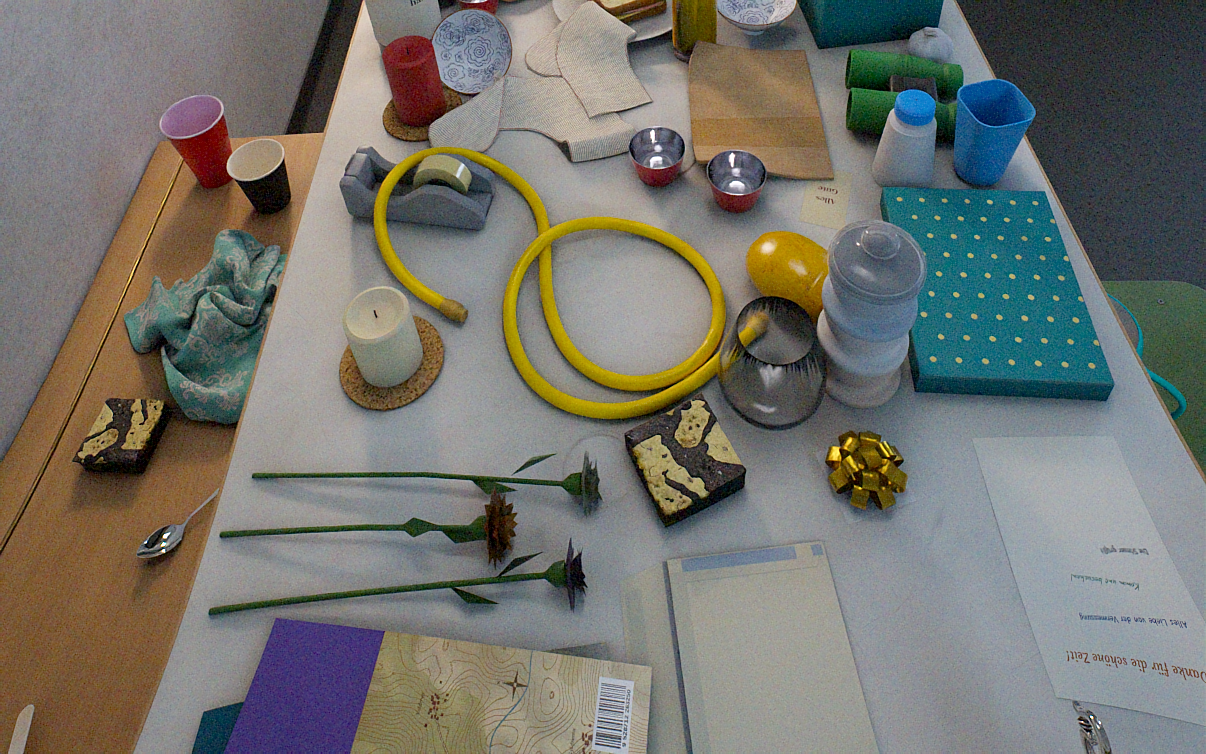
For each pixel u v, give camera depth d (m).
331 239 0.984
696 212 0.985
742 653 0.671
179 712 0.675
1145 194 1.899
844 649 0.672
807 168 1.018
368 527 0.739
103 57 1.375
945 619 0.686
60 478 1.092
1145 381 0.817
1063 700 0.653
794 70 1.141
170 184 1.437
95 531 1.044
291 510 0.770
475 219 0.966
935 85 1.061
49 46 1.246
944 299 0.859
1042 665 0.666
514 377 0.851
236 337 1.200
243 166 1.373
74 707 0.934
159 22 1.548
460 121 1.089
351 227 0.995
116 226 1.383
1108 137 2.022
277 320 0.911
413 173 1.010
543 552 0.735
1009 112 0.977
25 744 0.912
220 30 1.780
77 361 1.207
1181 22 2.298
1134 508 0.739
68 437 1.129
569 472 0.782
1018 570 0.708
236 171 1.357
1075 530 0.728
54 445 1.123
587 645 0.680
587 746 0.632
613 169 1.037
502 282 0.930
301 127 2.168
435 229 0.986
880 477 0.748
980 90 0.977
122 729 0.916
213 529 0.762
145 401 1.128
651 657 0.676
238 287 1.215
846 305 0.746
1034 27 2.313
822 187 1.002
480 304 0.912
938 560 0.716
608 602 0.705
